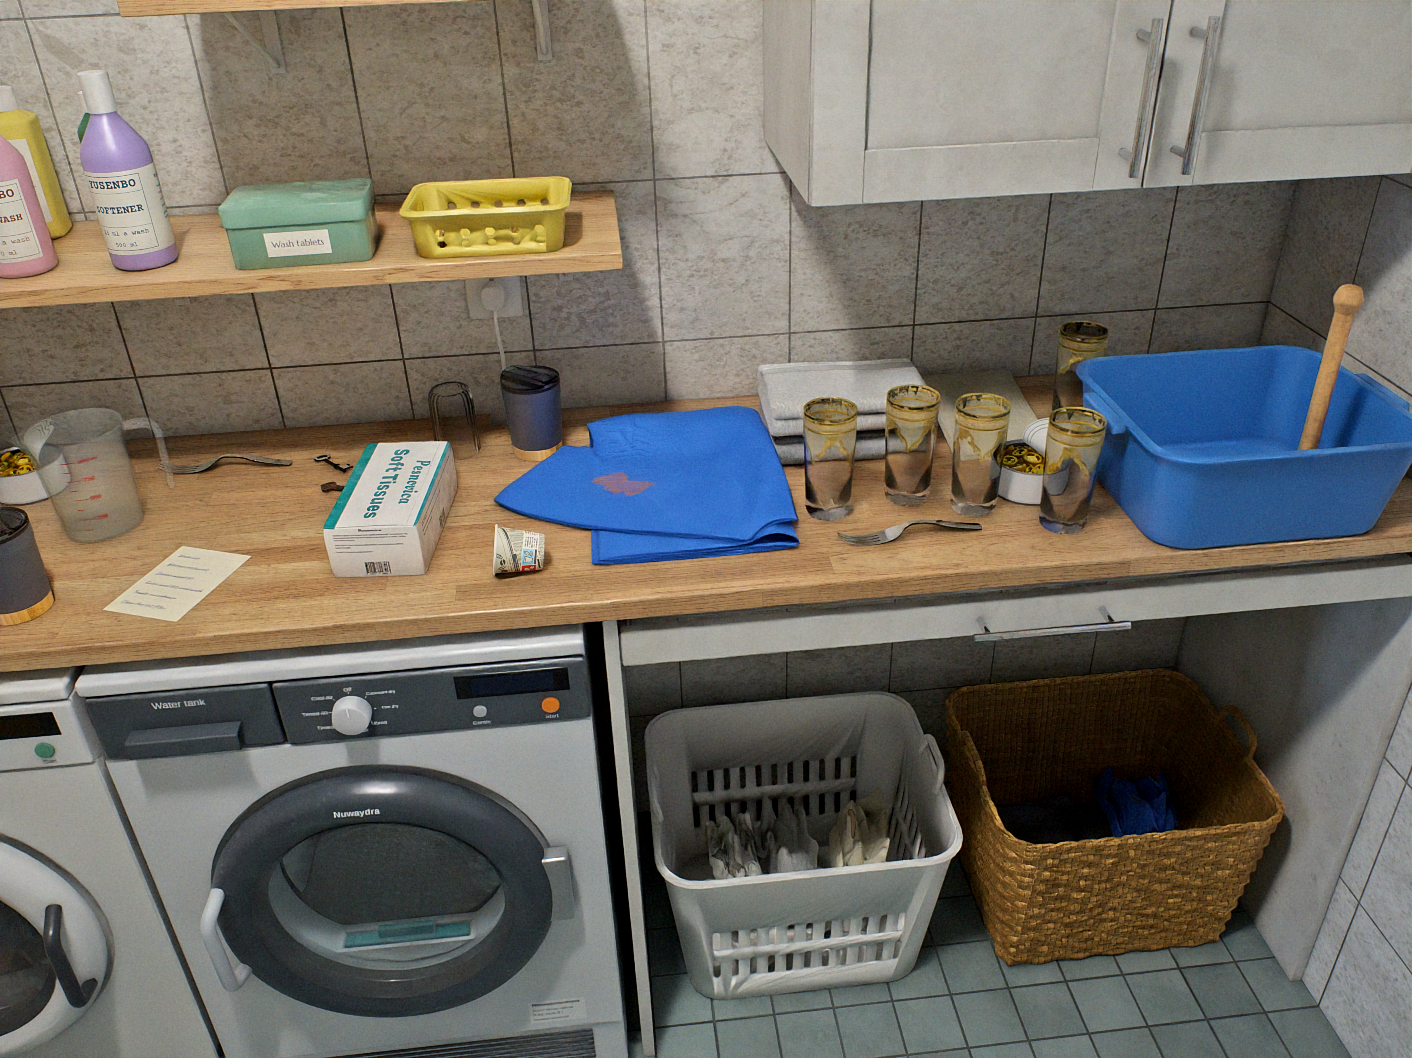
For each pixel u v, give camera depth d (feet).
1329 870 5.866
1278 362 5.272
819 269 5.757
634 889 5.372
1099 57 4.211
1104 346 5.376
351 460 5.549
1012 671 7.267
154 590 4.617
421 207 4.775
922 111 4.245
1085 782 7.285
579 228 4.907
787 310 5.852
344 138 5.196
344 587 4.600
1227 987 6.290
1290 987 6.277
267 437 5.793
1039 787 7.257
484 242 4.582
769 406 5.198
